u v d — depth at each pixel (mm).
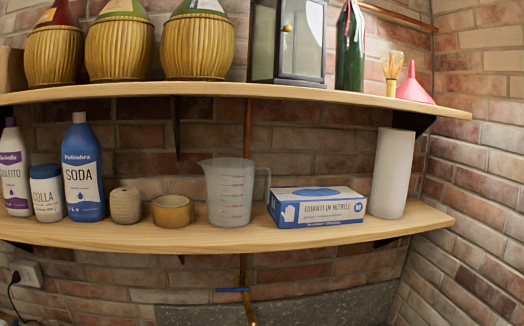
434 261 802
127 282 763
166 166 716
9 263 620
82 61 518
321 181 811
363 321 956
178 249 522
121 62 473
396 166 651
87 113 643
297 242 569
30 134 613
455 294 676
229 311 817
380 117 809
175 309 780
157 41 646
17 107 585
